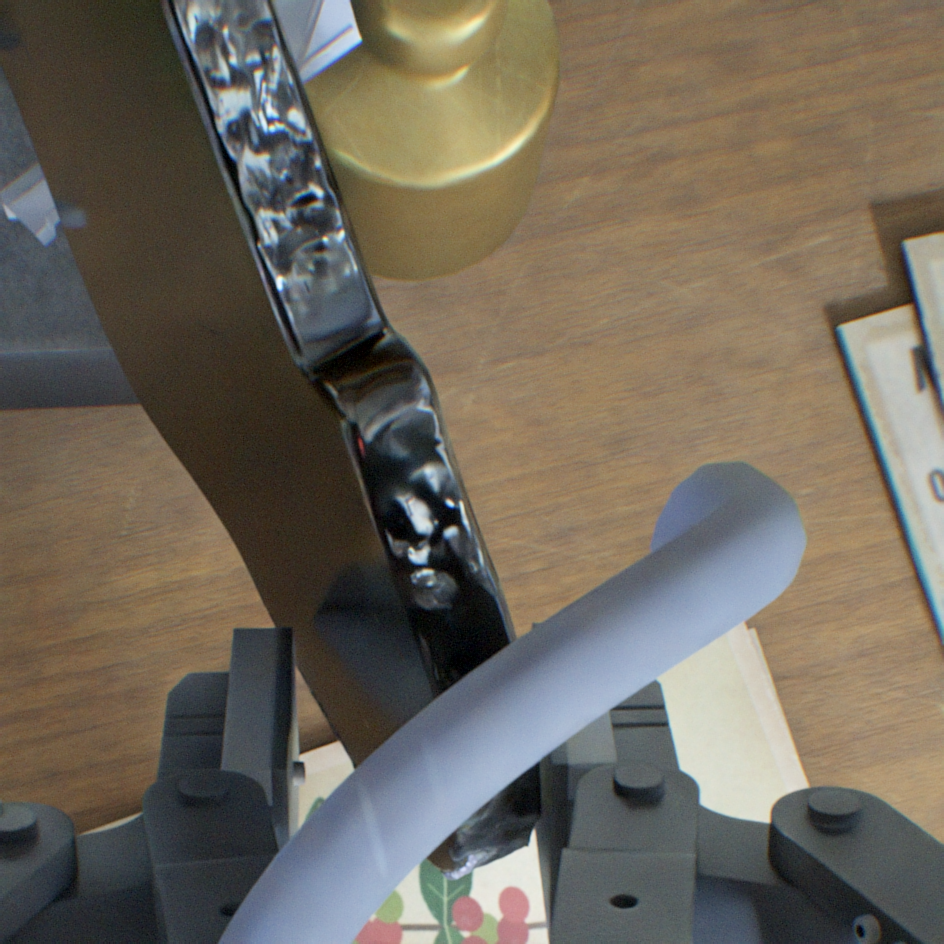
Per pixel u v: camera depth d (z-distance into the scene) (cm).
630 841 25.4
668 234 54.3
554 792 27.1
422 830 11.8
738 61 54.9
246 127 23.9
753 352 54.1
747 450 53.8
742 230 54.4
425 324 53.9
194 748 28.3
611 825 25.7
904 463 53.6
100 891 25.7
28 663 52.7
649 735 28.4
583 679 11.9
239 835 25.6
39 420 53.3
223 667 52.8
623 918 23.2
